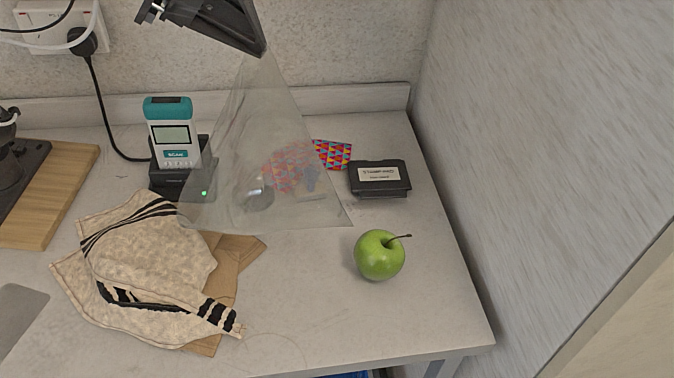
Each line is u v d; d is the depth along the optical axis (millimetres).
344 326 704
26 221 763
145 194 794
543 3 569
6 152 766
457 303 741
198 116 957
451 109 851
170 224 740
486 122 729
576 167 534
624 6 449
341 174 899
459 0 787
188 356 660
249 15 437
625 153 462
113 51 852
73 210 804
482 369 808
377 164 893
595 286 518
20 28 763
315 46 909
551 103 569
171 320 654
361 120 1002
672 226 418
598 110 493
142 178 859
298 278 750
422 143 1008
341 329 701
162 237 718
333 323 706
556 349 597
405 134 983
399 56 956
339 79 971
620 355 588
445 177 901
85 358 649
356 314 718
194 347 660
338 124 989
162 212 754
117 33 830
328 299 731
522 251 657
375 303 732
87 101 893
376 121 1003
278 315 708
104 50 811
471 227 808
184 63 891
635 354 595
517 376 696
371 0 862
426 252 799
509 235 688
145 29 833
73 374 634
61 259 739
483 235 767
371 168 885
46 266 734
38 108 887
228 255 747
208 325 662
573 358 569
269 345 678
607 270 498
